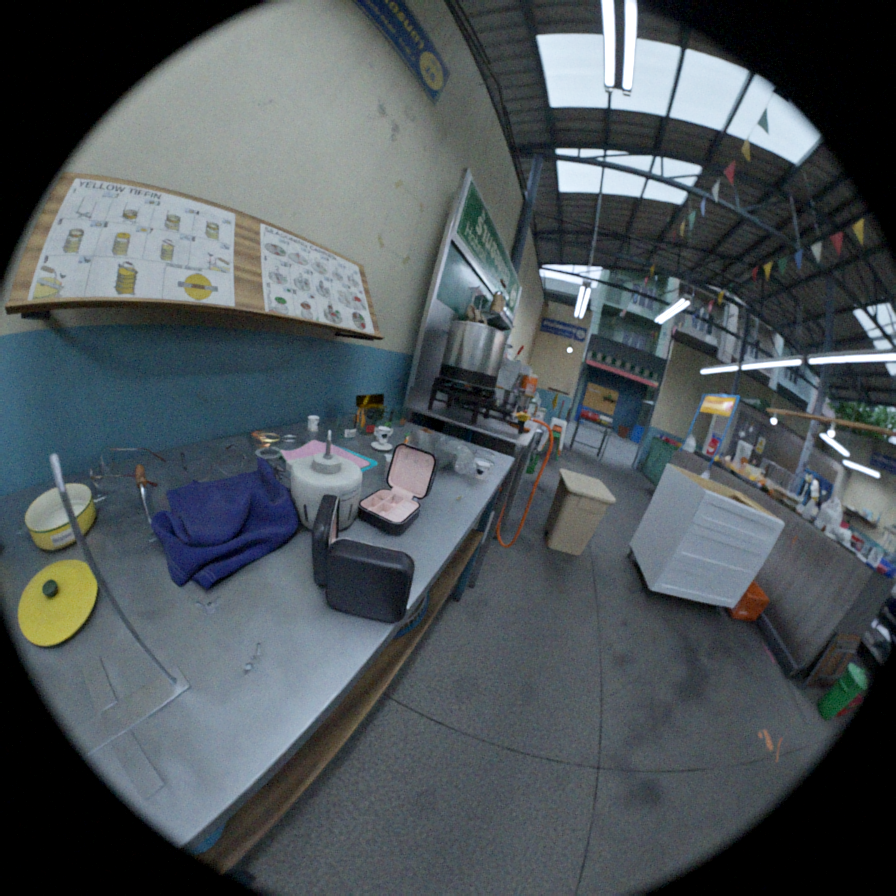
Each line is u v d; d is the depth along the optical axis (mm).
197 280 314
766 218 1362
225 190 322
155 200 180
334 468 399
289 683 169
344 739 298
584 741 584
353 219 726
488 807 363
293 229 557
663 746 477
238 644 181
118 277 165
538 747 578
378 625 271
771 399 3746
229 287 383
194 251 296
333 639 235
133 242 171
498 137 1232
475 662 937
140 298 208
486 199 1504
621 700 747
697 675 790
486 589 1393
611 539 2205
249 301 431
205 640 163
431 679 826
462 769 493
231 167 294
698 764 328
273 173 398
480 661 945
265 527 348
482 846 229
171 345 394
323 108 355
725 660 831
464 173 935
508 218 2009
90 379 222
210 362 511
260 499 360
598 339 5352
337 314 695
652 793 295
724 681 694
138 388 343
